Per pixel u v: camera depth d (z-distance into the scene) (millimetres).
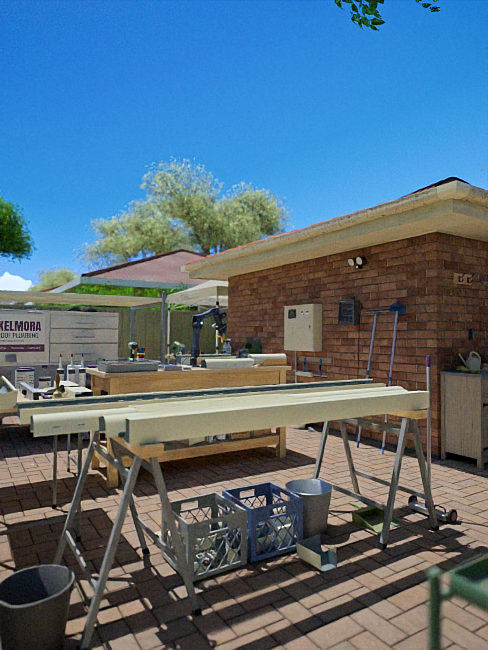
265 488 2746
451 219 3994
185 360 4277
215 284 9540
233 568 2270
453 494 3367
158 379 3727
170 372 3742
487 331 4827
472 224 4167
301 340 5866
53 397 2456
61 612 1621
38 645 1564
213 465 4092
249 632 1788
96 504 3127
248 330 7235
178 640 1735
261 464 4130
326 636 1763
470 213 3823
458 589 708
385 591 2075
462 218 3959
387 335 4859
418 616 1893
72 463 4128
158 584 2124
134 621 1849
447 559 2379
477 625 1836
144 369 3646
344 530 2728
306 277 6031
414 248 4588
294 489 2845
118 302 6089
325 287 5710
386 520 2514
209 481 3639
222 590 2077
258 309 7017
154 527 2758
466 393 4139
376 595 2043
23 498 3236
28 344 4868
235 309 7593
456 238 4555
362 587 2116
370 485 3557
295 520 2655
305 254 5729
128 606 1951
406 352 4652
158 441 1774
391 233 4545
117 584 2124
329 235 4931
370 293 5080
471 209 3832
